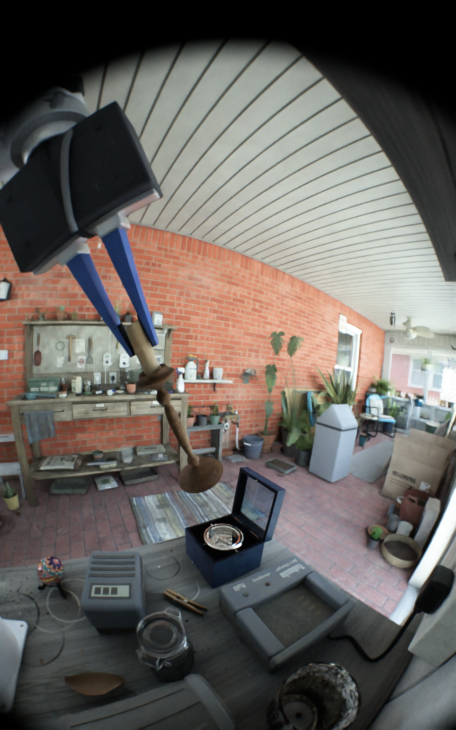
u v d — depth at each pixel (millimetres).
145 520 1580
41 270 135
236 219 1830
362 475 2627
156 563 360
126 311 1998
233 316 2792
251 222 1869
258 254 2614
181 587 316
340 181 1067
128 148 83
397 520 1576
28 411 1305
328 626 210
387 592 964
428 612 122
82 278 146
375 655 181
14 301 1369
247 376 3120
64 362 1797
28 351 1551
